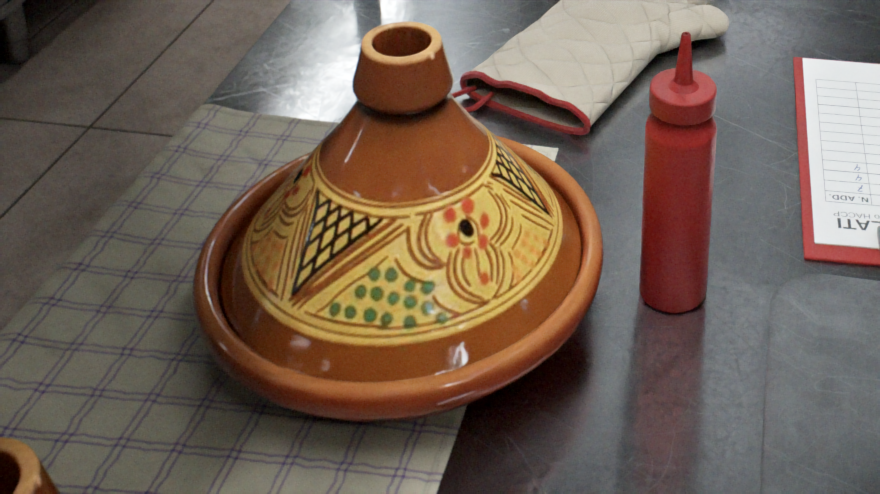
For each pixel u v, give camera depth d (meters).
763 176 1.171
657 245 0.982
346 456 0.869
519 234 0.917
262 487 0.845
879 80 1.324
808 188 1.155
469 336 0.869
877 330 0.937
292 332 0.863
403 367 0.852
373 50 0.877
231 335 0.868
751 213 1.122
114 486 0.843
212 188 1.108
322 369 0.852
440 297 0.867
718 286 1.037
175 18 3.196
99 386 0.914
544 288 0.916
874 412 0.868
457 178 0.894
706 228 0.987
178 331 0.961
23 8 3.194
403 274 0.864
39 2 3.224
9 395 0.904
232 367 0.855
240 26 3.181
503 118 1.227
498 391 0.925
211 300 0.896
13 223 2.503
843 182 1.164
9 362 0.927
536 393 0.926
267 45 1.317
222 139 1.170
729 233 1.096
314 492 0.843
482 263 0.887
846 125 1.246
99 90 2.905
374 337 0.854
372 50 0.877
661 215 0.969
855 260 1.072
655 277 0.994
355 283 0.861
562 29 1.311
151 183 1.105
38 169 2.649
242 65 1.281
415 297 0.862
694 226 0.975
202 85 2.945
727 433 0.905
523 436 0.891
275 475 0.854
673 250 0.979
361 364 0.850
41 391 0.908
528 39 1.302
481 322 0.876
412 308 0.860
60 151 2.704
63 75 2.949
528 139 1.199
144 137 2.761
